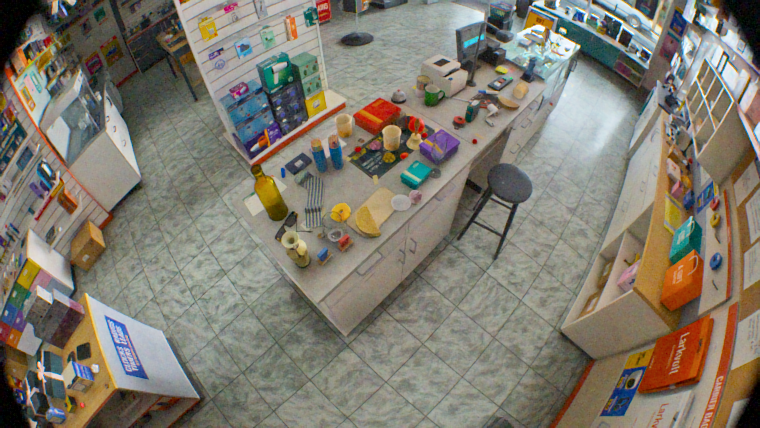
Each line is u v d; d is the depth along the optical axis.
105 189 2.128
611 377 1.219
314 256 1.119
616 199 2.347
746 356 0.269
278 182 1.305
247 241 2.196
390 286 1.771
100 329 0.962
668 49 2.720
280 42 2.201
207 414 1.505
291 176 1.322
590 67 3.764
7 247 1.033
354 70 3.373
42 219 1.476
